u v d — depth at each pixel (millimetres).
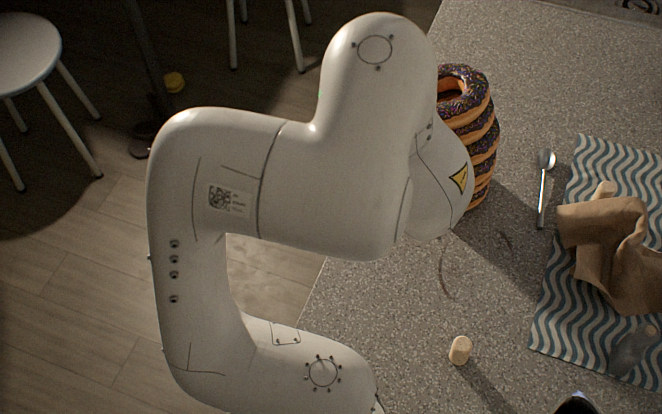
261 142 402
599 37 1102
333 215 390
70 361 1768
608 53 1081
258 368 520
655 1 1390
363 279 872
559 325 829
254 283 1879
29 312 1849
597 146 978
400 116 401
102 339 1800
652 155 967
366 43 412
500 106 1026
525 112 1019
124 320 1828
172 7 2520
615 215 841
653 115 1009
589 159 966
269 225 405
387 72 404
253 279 1886
